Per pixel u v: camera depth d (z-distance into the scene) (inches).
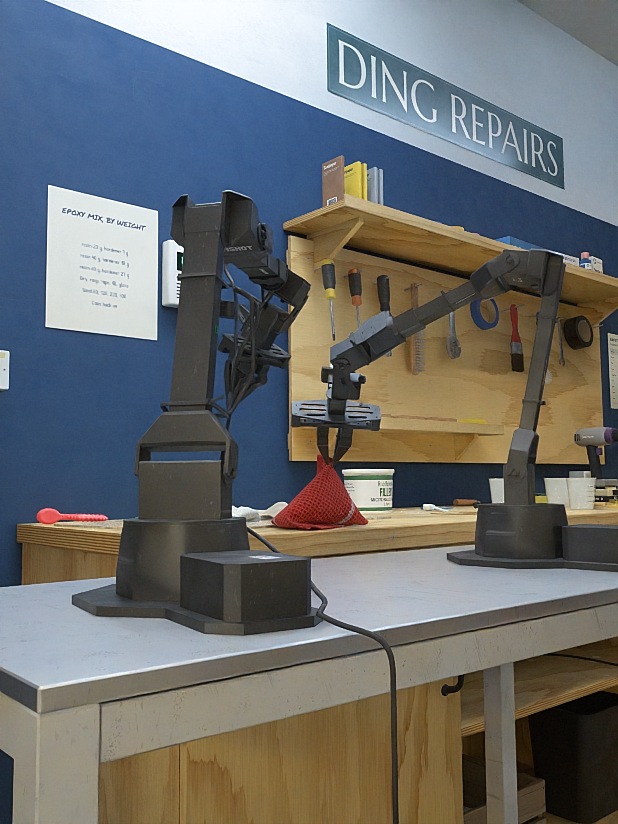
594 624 33.33
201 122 76.42
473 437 93.77
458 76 103.56
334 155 87.79
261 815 46.42
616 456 123.07
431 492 94.36
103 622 26.99
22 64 65.16
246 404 77.55
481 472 100.85
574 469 115.02
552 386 110.61
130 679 19.95
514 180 110.25
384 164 93.03
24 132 64.87
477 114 105.56
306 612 26.04
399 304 91.20
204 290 33.89
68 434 65.50
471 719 62.10
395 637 25.87
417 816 54.85
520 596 32.05
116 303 69.10
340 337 84.74
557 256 45.32
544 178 115.13
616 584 35.38
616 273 127.11
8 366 61.50
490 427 93.54
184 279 34.27
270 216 81.20
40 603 31.37
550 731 81.83
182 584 27.84
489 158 106.66
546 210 115.02
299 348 80.88
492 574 39.51
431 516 68.21
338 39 89.38
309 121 85.69
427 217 97.45
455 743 57.95
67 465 65.26
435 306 48.00
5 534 61.60
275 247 81.34
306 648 23.54
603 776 80.88
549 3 114.61
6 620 27.56
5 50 64.31
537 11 116.54
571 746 80.05
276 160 82.26
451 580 37.32
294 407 53.00
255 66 81.31
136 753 20.00
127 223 70.35
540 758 82.78
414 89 97.43
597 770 80.13
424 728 55.93
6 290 62.99
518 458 44.35
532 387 45.54
